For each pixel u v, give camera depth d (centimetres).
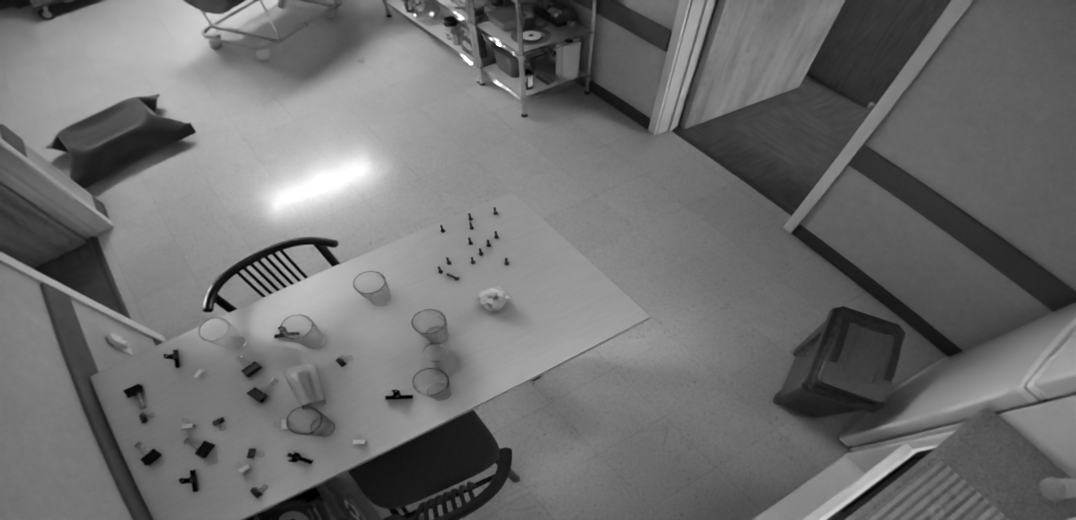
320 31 373.1
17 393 123.9
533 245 183.0
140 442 145.5
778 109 322.5
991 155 163.0
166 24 388.9
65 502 112.2
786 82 319.6
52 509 107.0
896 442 178.9
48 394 135.5
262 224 276.5
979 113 157.4
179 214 281.1
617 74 298.8
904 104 177.1
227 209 282.4
